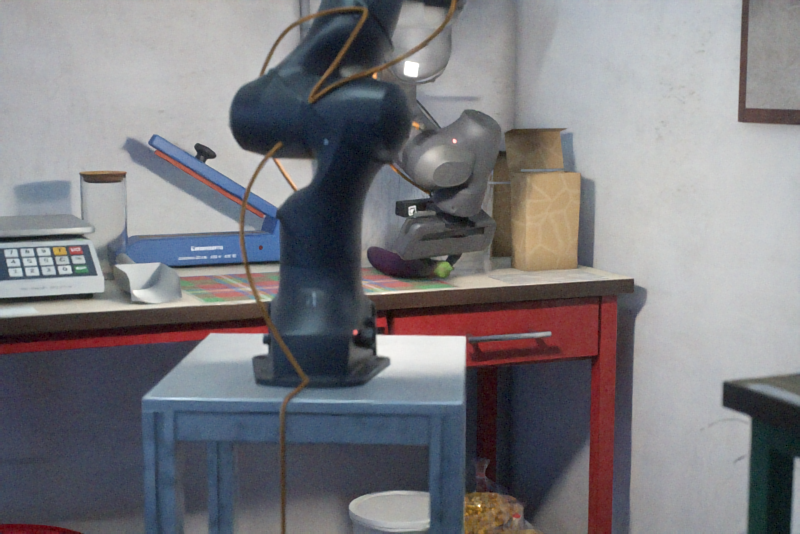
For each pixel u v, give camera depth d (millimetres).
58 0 2751
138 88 2833
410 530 2635
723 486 2494
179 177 2889
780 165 2301
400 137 1800
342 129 1788
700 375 2542
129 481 2931
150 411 1703
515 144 2776
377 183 3059
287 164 2975
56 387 2847
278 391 1737
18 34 2730
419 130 2380
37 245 2405
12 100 2742
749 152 2375
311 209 1821
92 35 2785
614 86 2763
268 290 2467
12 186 2763
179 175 2888
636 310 2731
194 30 2862
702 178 2505
